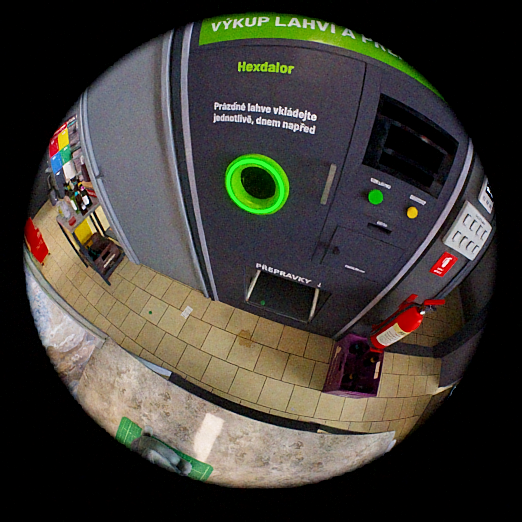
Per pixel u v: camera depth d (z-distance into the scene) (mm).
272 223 775
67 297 1312
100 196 1112
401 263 672
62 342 280
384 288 805
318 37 250
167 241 1226
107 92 501
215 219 869
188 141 620
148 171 833
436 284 651
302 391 1110
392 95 304
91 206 1165
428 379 1013
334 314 1101
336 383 949
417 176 430
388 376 1130
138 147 738
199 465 243
